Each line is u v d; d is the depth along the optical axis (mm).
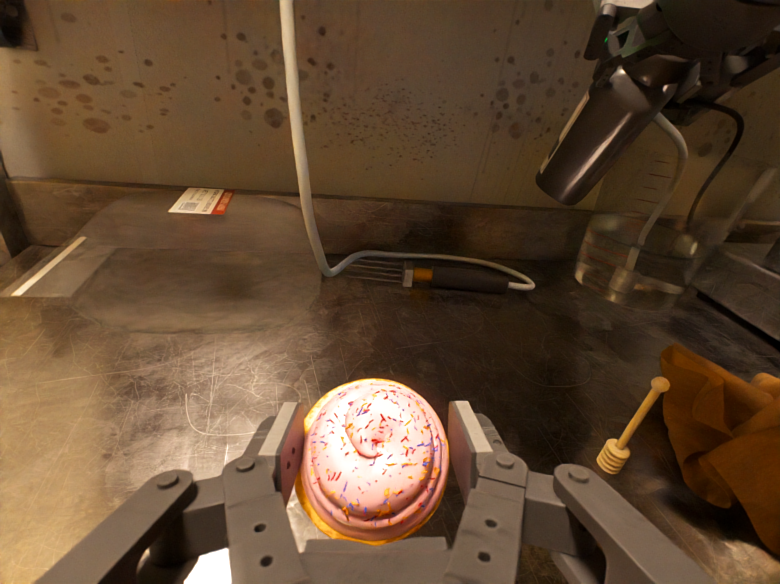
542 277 700
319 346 470
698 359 409
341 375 432
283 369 430
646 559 81
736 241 823
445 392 429
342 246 676
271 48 534
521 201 719
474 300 604
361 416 139
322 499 137
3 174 551
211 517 102
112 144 562
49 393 368
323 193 650
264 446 121
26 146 546
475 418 139
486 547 77
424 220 677
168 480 101
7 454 314
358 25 538
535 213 707
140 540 85
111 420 351
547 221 720
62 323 452
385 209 655
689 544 315
